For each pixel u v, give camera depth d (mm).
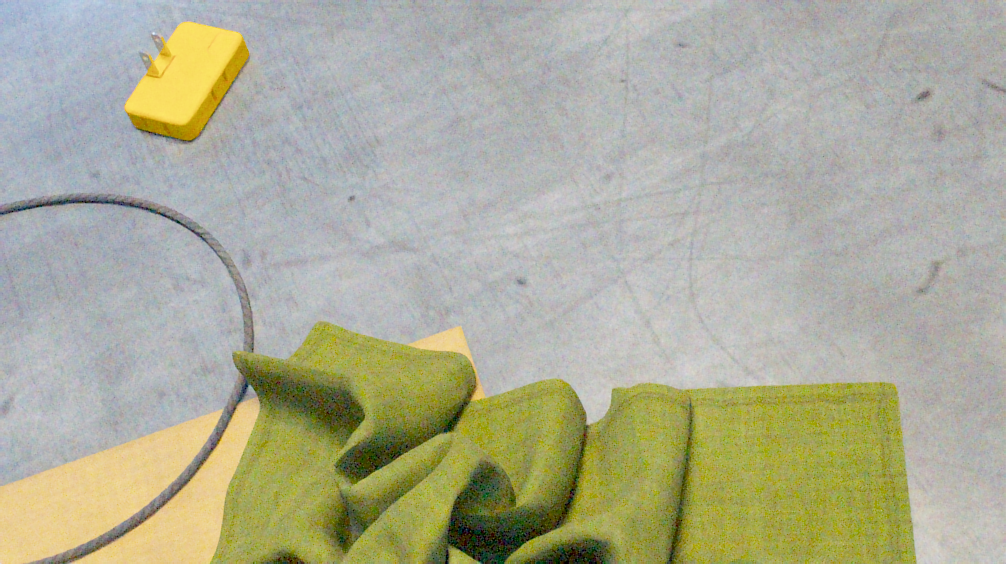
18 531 618
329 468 612
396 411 578
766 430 598
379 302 664
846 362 612
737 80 708
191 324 672
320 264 681
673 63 720
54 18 803
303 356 649
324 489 582
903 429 591
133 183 726
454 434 549
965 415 591
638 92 713
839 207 657
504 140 708
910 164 665
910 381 603
